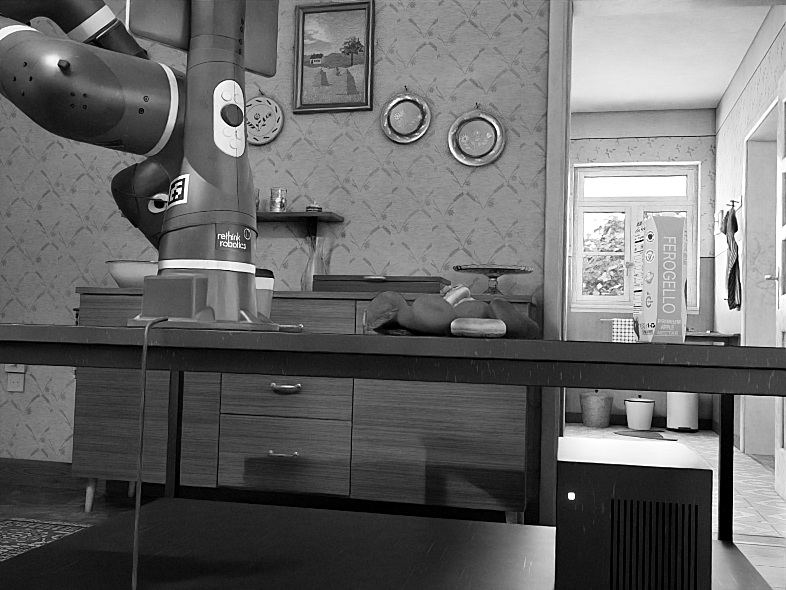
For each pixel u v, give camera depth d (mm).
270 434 2981
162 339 1071
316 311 2966
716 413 6788
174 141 1187
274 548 1872
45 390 3717
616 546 1363
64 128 1098
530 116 3274
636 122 7285
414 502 2845
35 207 3782
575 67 6195
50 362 1114
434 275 3329
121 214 3487
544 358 970
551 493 3160
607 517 1368
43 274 3752
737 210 5993
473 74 3337
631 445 1621
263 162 3530
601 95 6879
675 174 7313
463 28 3358
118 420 3127
